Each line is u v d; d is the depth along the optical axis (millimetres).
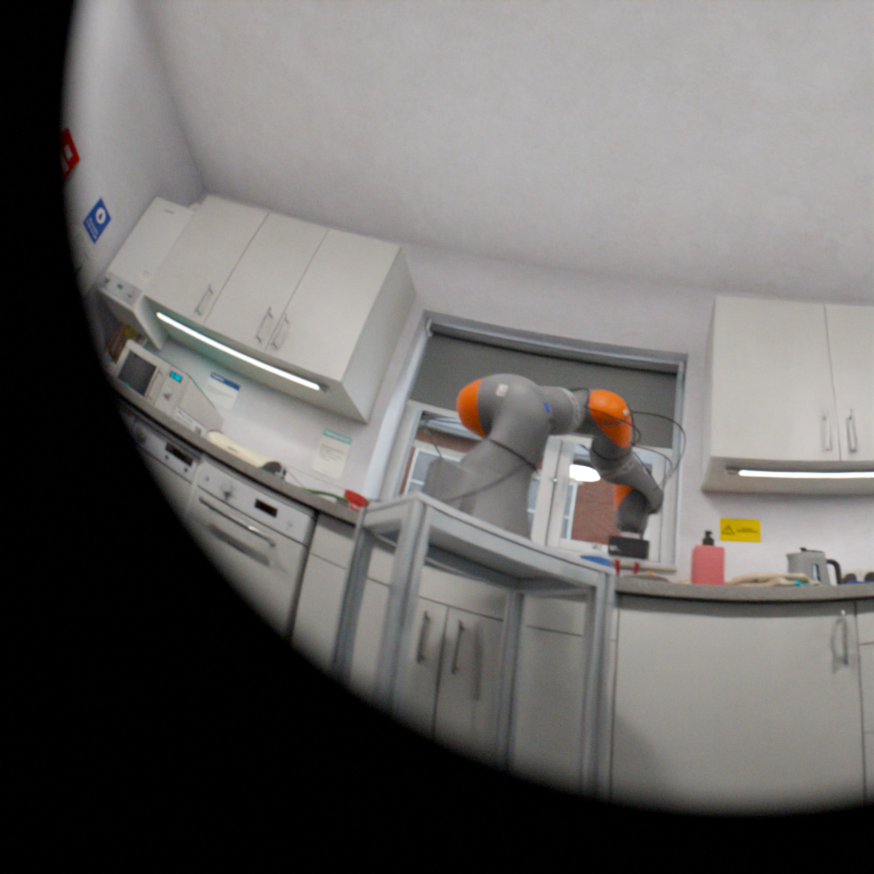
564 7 2064
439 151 2418
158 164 2131
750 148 2408
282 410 1807
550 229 2662
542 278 2746
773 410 2027
